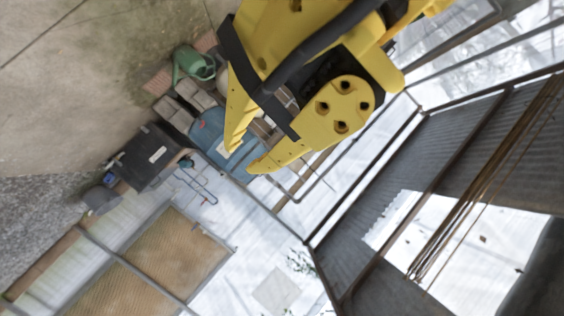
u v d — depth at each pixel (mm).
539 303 780
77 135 1267
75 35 860
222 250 2391
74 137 1260
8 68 768
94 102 1185
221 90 1813
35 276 2052
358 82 55
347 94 55
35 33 755
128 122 1566
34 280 2051
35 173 1229
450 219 1092
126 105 1412
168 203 2274
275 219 2406
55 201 1583
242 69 65
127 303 2211
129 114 1506
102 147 1543
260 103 63
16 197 1256
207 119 1698
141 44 1145
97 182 1861
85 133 1307
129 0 925
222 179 2233
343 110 58
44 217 1621
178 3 1137
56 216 1740
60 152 1261
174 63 1393
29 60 800
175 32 1274
